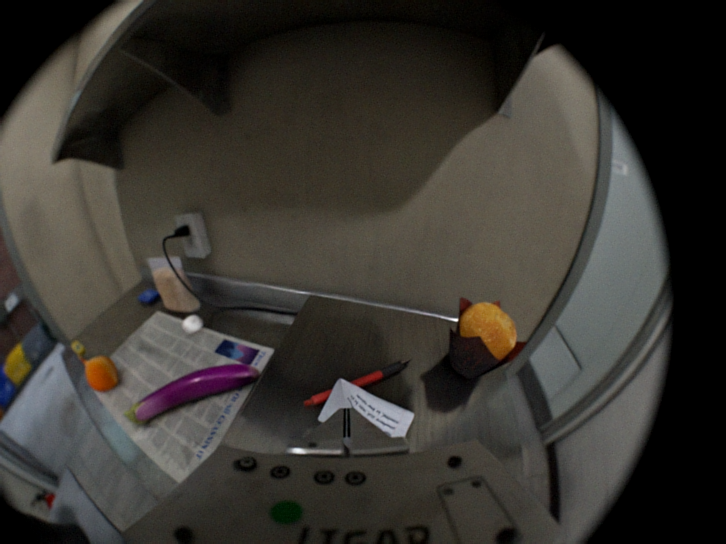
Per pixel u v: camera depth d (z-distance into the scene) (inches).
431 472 2.11
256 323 18.34
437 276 13.62
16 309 32.01
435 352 9.51
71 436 25.58
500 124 5.67
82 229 24.36
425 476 2.07
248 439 6.66
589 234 5.24
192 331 17.02
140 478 7.05
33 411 23.69
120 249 26.90
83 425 29.91
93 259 28.81
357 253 14.91
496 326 6.22
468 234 10.93
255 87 8.86
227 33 4.47
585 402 14.23
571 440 14.34
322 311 12.58
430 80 5.87
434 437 6.16
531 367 35.02
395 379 8.53
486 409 6.52
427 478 2.01
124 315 20.04
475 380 7.81
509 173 7.28
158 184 16.25
